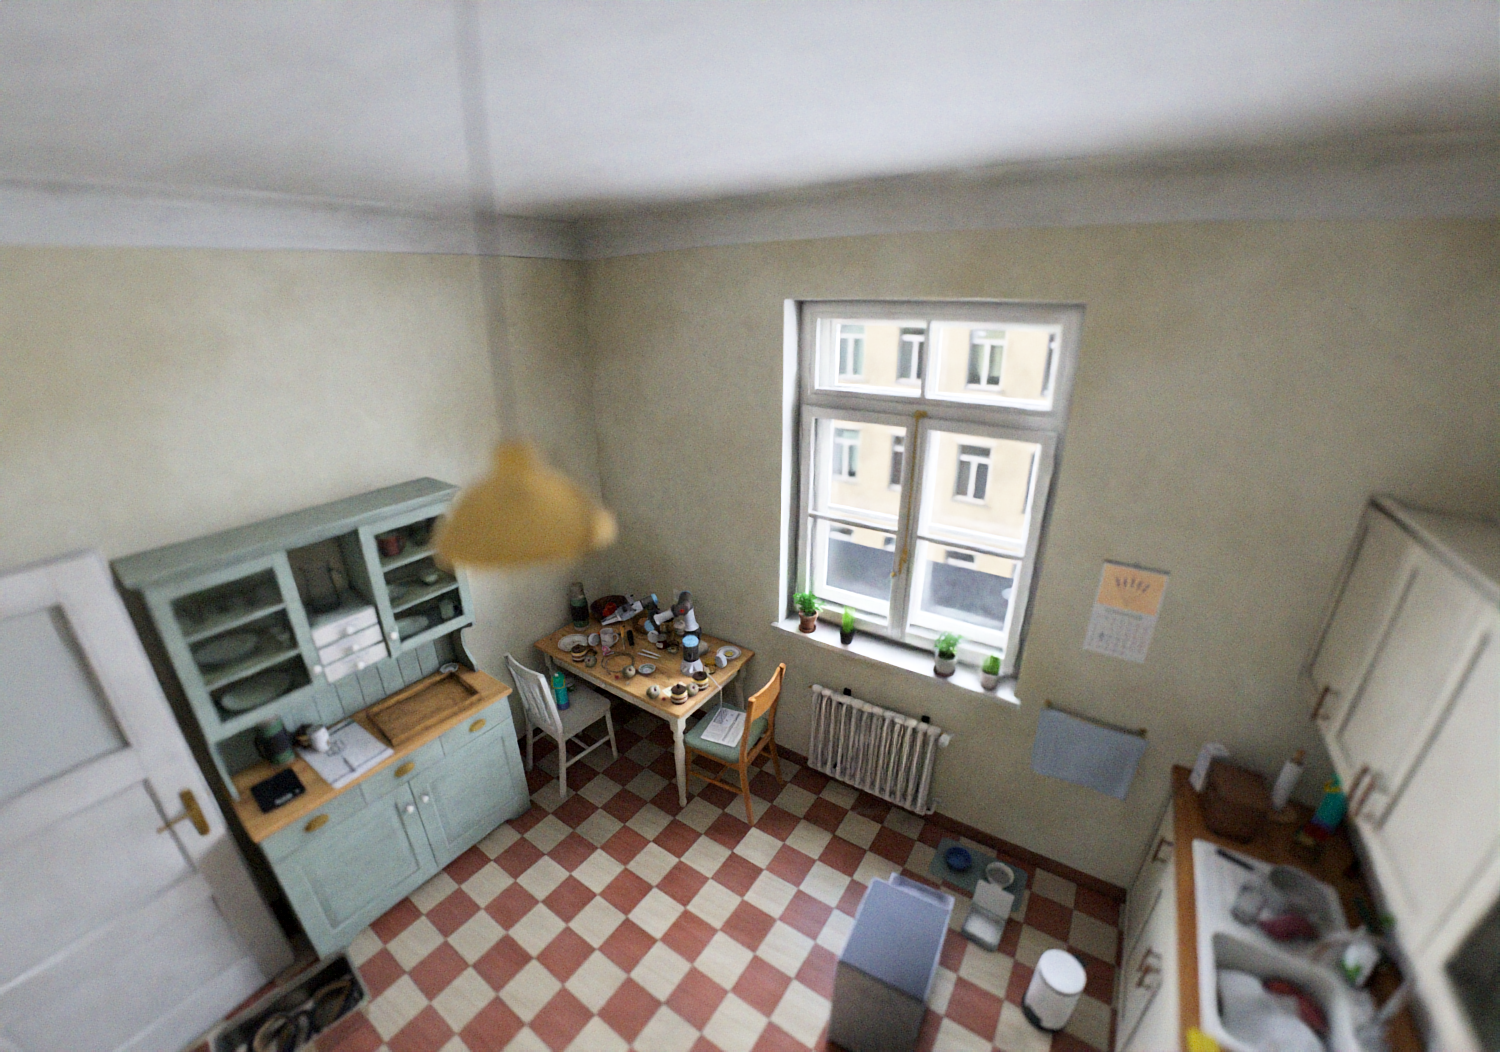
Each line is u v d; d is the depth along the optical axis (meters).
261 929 2.183
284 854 2.101
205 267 1.923
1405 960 1.182
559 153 1.694
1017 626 2.632
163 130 1.216
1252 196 1.623
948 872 2.792
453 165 1.752
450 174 1.862
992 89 1.192
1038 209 1.981
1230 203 1.661
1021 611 2.601
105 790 1.696
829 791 3.350
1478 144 1.253
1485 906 0.875
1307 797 2.003
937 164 1.864
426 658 2.978
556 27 0.914
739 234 2.714
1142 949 2.017
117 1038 1.796
